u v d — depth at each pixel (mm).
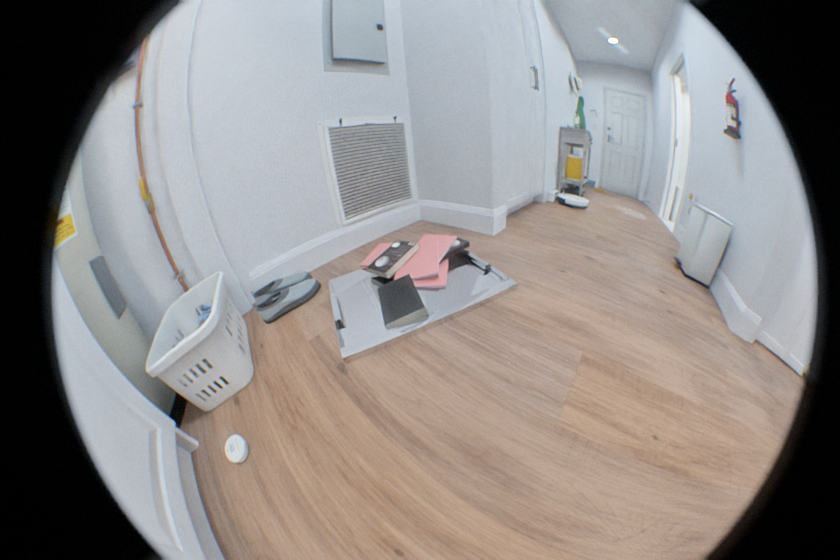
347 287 808
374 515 225
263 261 765
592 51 1312
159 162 229
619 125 2099
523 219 1333
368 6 412
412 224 1357
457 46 604
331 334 606
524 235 1105
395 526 210
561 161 1808
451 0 400
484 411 393
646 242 1026
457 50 621
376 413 404
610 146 2449
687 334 406
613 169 2644
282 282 773
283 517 181
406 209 1299
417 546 178
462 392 436
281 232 791
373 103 835
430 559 155
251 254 710
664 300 565
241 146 497
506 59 682
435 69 753
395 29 622
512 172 1118
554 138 1568
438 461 316
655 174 1817
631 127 1955
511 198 1217
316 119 682
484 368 482
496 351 519
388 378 478
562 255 901
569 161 1787
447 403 417
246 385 431
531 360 482
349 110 770
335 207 952
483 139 865
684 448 163
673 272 714
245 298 702
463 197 1128
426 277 803
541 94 1117
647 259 837
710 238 464
